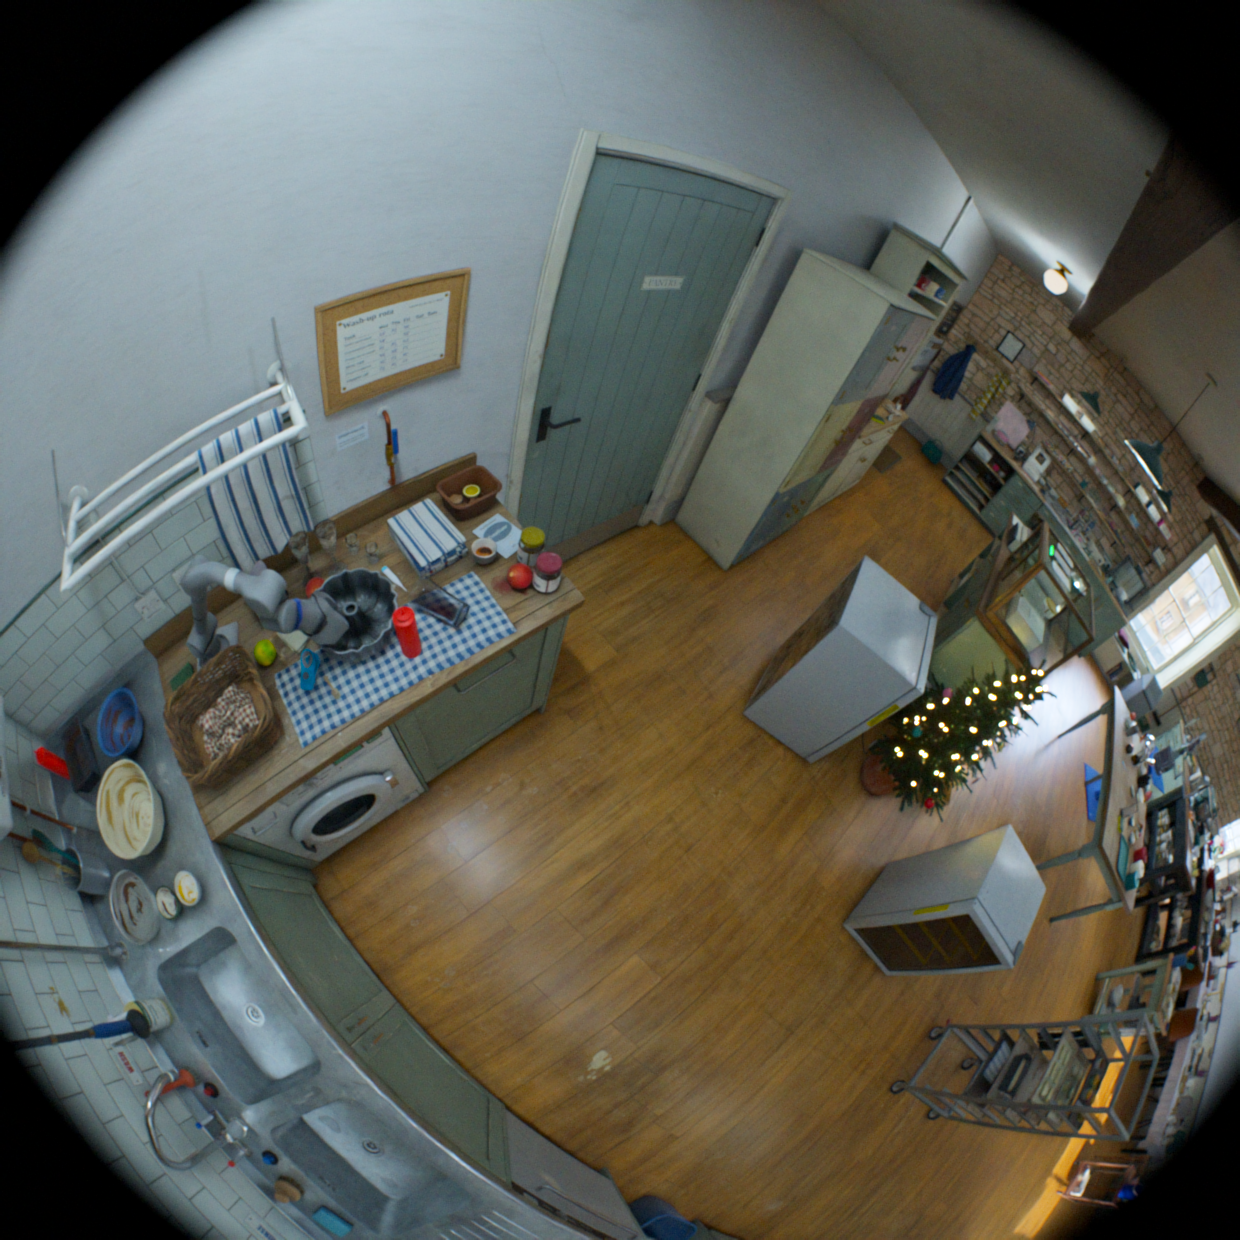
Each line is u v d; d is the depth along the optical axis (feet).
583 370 4.967
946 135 2.816
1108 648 12.906
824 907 6.527
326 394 2.903
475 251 2.776
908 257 5.282
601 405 5.730
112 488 1.540
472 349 3.702
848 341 5.205
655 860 6.396
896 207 4.879
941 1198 2.787
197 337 1.616
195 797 2.616
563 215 2.863
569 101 1.769
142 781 2.314
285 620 2.472
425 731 4.618
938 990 5.945
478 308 3.336
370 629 3.820
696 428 7.576
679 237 3.873
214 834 2.552
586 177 2.592
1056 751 9.993
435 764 5.561
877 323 4.729
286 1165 1.084
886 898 6.048
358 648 3.731
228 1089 1.331
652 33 1.254
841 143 3.141
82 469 1.354
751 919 6.221
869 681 5.869
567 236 3.107
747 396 6.948
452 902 5.383
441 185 2.013
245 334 1.937
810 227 4.636
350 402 3.155
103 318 0.849
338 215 1.712
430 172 1.851
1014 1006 5.800
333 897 4.864
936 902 4.827
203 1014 1.829
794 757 7.766
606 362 5.090
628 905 5.975
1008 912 4.118
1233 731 7.320
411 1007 4.412
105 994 1.007
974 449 13.434
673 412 6.954
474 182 2.147
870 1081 4.837
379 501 4.304
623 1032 4.957
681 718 7.612
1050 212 2.899
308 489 3.507
